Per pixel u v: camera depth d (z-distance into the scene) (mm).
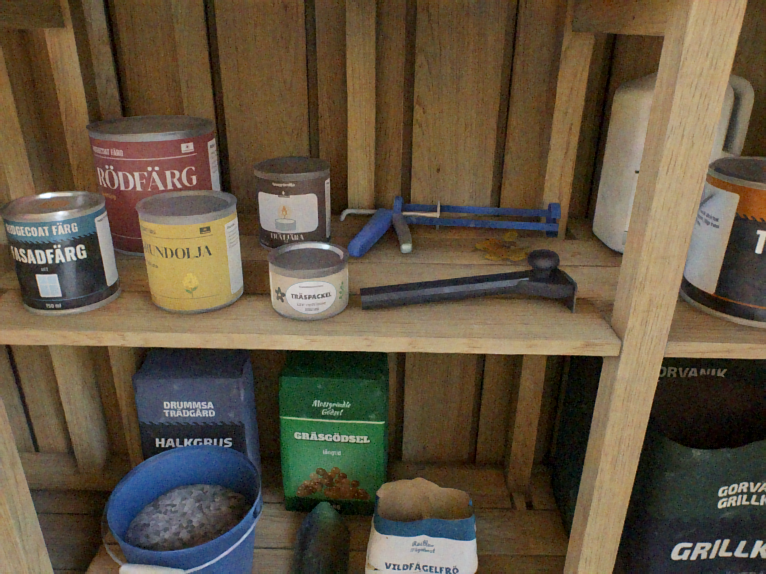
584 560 758
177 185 822
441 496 894
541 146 1050
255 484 951
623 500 717
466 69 1002
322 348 646
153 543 904
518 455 1182
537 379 1109
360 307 703
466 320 674
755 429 897
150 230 651
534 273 701
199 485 1021
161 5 976
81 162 967
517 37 980
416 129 1045
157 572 800
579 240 924
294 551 1039
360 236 862
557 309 701
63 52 899
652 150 569
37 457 1345
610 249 888
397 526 833
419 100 1025
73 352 1175
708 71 519
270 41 993
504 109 1048
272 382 1267
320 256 693
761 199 619
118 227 842
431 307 704
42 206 672
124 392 1148
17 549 780
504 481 1222
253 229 964
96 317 676
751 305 657
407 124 1063
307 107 1035
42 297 670
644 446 805
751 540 786
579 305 711
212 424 1046
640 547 805
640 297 608
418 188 1087
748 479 751
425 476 1234
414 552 846
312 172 825
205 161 848
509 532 1100
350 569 1023
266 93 1027
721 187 655
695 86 524
